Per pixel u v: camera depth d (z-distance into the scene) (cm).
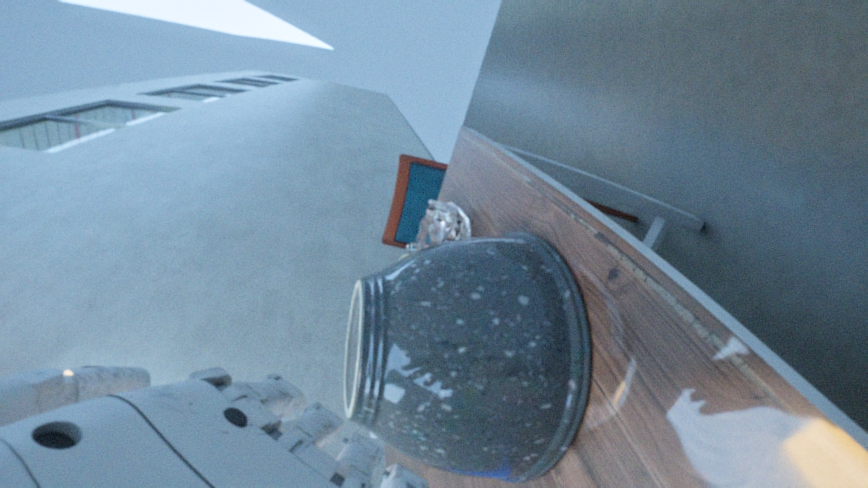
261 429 6.0
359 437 10.8
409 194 126.3
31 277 73.2
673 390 13.1
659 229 69.7
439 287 22.3
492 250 25.1
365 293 23.8
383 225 192.3
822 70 42.5
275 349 93.9
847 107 38.5
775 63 52.6
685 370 12.8
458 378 19.0
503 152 36.8
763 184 57.3
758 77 57.3
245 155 234.3
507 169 35.4
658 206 65.4
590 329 20.1
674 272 15.8
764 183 57.0
